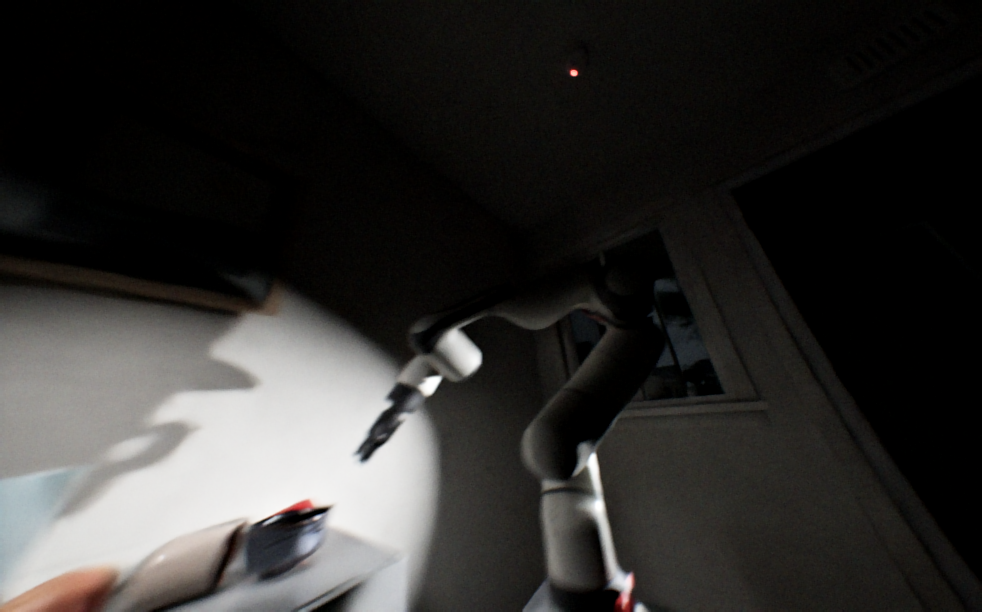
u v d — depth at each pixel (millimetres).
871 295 964
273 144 872
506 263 1848
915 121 1009
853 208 1047
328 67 1076
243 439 616
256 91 886
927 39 1001
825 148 1129
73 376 493
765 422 1021
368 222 1060
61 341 496
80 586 360
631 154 1558
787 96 1240
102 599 370
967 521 787
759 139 1263
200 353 607
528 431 431
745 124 1315
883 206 997
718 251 1253
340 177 1025
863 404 918
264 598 377
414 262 1184
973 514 785
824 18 1115
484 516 1060
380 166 1204
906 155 999
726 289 1200
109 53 665
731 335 1151
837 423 920
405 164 1340
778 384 1032
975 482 791
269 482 628
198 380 593
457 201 1606
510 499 1196
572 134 1411
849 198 1054
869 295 967
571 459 390
